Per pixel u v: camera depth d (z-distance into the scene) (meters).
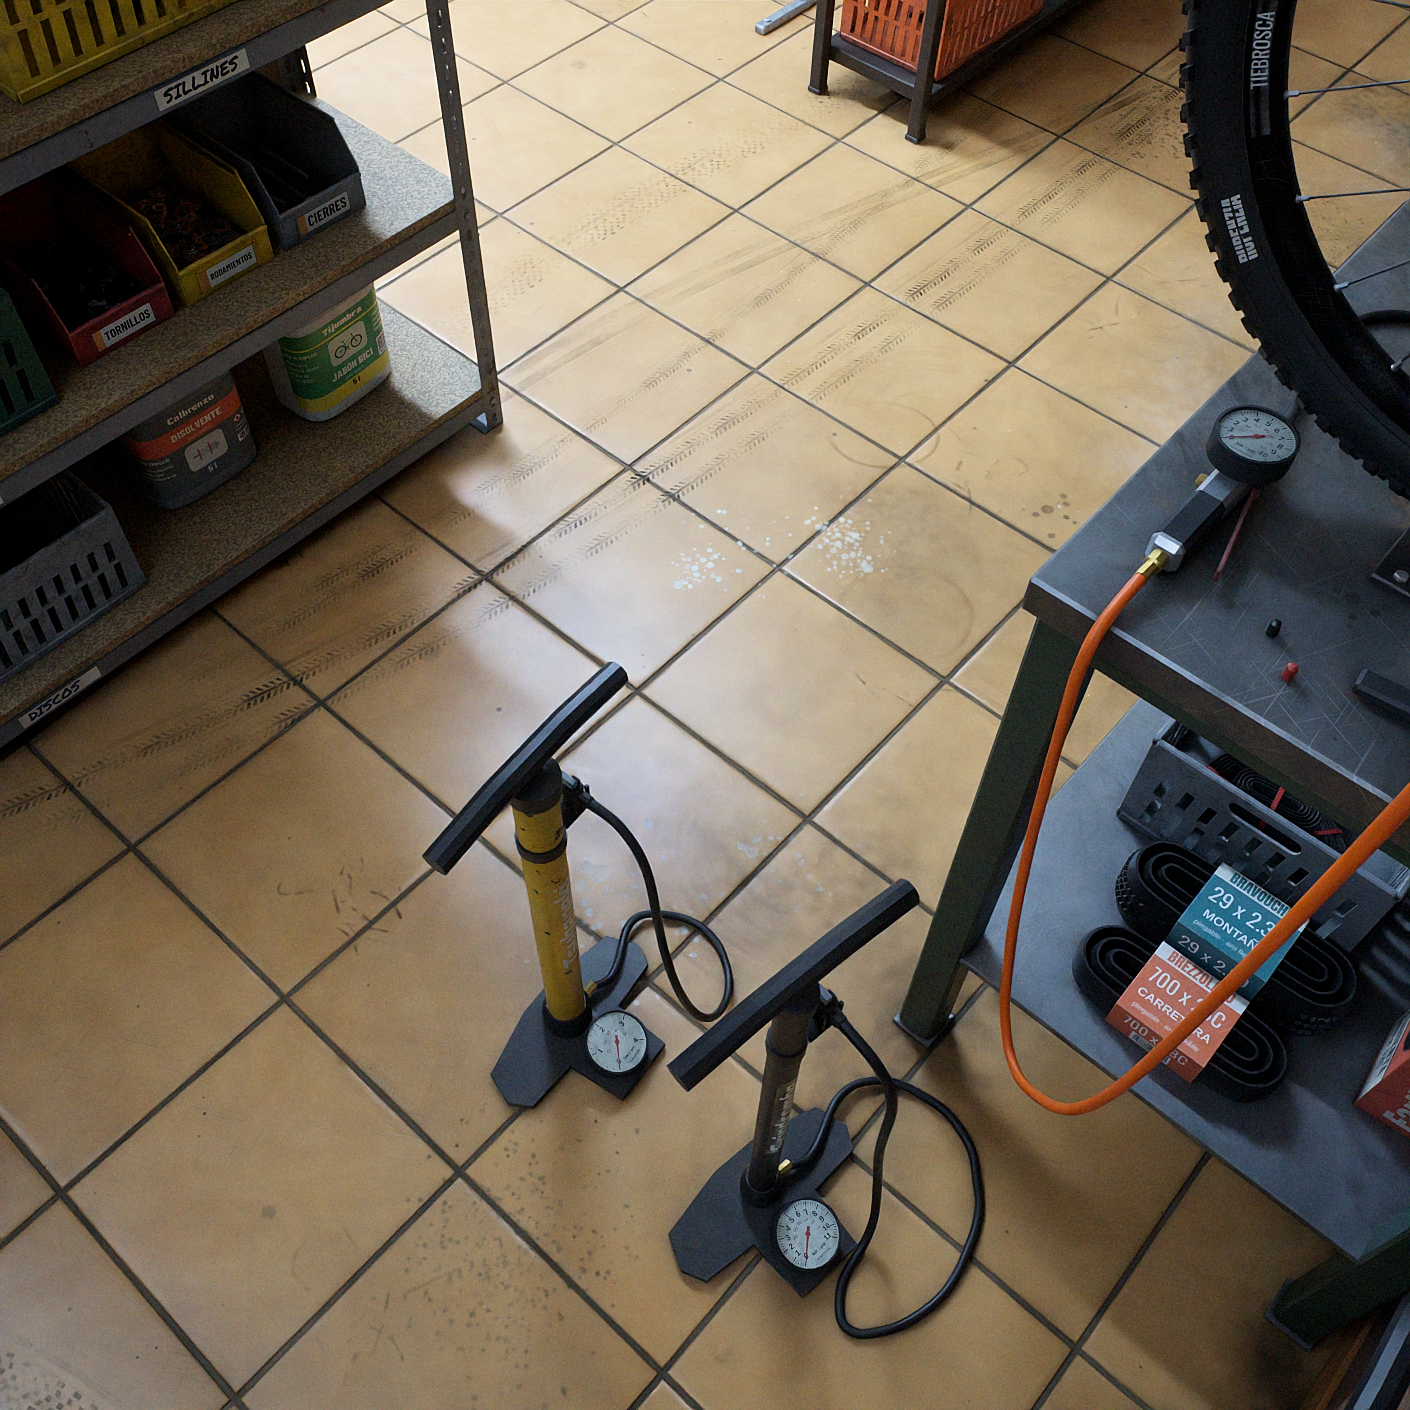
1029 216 2.846
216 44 1.636
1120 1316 1.632
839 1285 1.635
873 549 2.315
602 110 3.034
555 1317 1.619
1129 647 1.072
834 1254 1.628
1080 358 2.599
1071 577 1.101
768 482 2.399
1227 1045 1.545
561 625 2.209
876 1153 1.482
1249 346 2.628
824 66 3.037
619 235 2.784
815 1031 1.315
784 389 2.537
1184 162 2.964
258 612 2.212
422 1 3.276
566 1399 1.570
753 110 3.045
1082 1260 1.667
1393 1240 1.356
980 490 2.398
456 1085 1.775
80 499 2.045
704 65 3.144
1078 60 3.186
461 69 3.115
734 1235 1.662
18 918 1.897
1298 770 1.030
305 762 2.051
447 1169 1.714
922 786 2.048
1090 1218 1.696
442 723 2.096
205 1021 1.818
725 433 2.466
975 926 1.540
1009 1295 1.644
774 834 1.997
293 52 2.185
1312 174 2.948
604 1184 1.708
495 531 2.321
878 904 1.222
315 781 2.033
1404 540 1.120
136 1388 1.568
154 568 2.130
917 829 2.006
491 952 1.882
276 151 2.111
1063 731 1.150
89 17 1.646
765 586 2.264
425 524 2.327
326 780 2.034
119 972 1.855
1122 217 2.850
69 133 1.560
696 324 2.633
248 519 2.191
